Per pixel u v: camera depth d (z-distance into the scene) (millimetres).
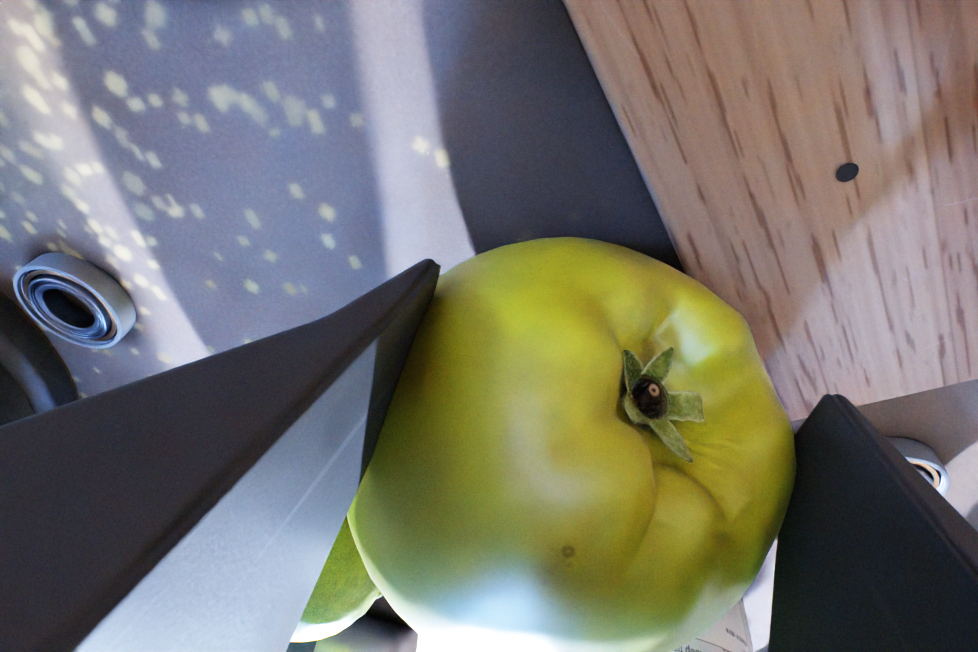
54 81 120
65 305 165
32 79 121
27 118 127
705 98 86
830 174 90
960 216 92
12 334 169
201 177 131
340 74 110
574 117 109
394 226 132
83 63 117
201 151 126
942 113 82
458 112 112
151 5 107
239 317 160
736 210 97
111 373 187
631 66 84
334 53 108
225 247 144
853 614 67
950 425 146
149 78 117
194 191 134
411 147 118
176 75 115
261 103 117
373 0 101
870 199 92
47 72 119
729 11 78
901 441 151
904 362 112
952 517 62
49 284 153
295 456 51
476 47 103
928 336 108
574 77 104
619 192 118
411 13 101
